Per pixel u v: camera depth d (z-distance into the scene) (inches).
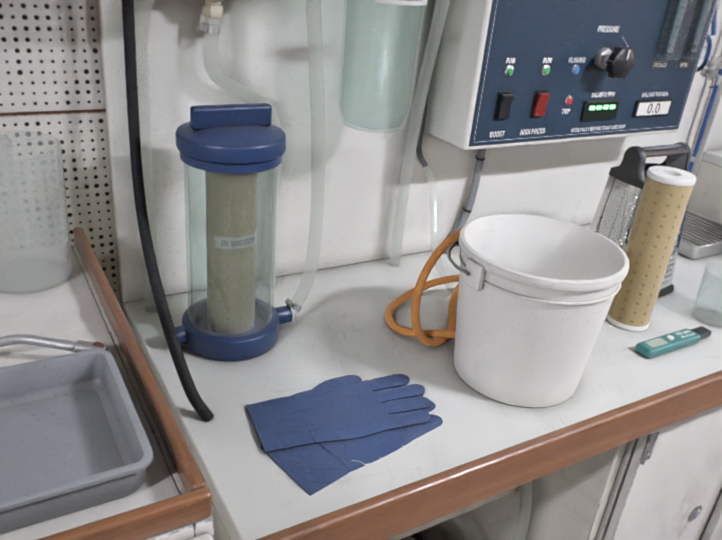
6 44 31.60
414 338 38.73
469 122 40.55
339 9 38.17
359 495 27.54
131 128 32.95
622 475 40.66
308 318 39.70
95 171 36.12
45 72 32.90
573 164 53.44
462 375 35.30
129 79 32.20
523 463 29.94
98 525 18.03
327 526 25.01
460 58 40.19
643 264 39.81
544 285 29.89
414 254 49.05
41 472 20.65
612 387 36.05
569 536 44.12
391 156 44.34
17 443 21.66
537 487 46.12
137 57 33.95
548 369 32.47
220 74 34.89
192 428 30.27
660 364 38.53
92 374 24.60
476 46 38.82
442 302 42.89
